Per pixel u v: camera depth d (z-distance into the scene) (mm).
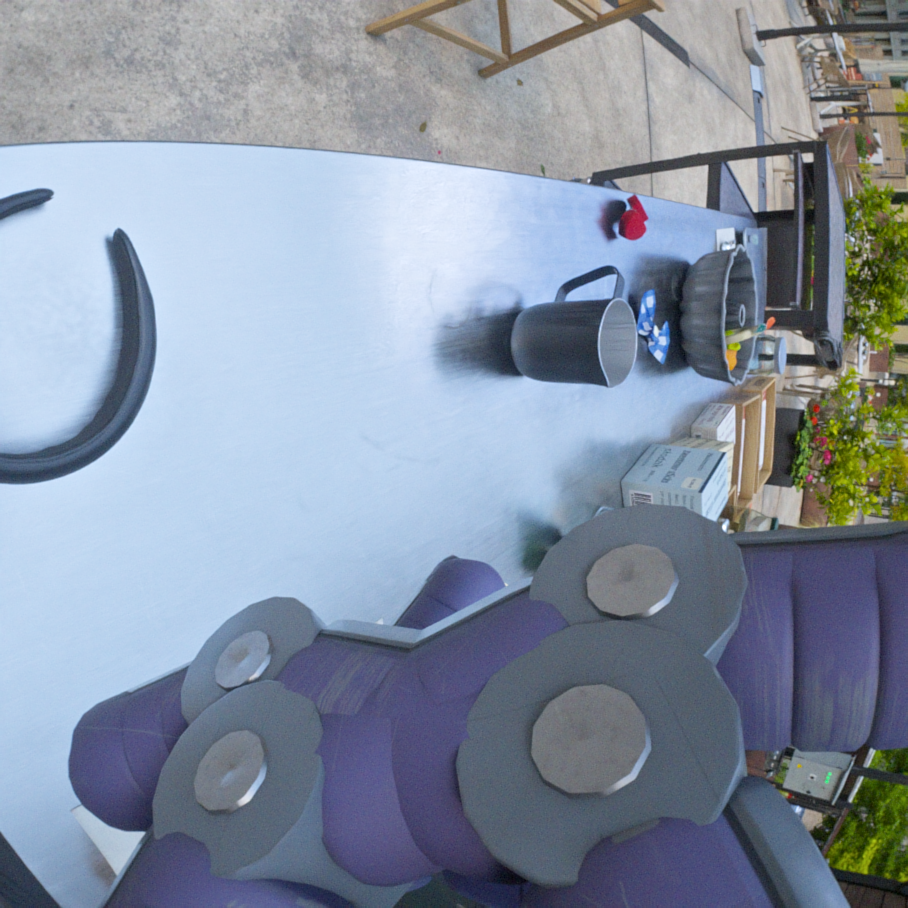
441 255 529
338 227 441
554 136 2210
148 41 1066
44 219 290
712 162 1832
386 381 498
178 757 53
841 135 5140
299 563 453
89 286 315
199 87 1174
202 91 1181
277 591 440
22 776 304
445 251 532
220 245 373
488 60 1868
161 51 1092
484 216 567
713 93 3708
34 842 306
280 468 430
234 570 410
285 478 434
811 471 6163
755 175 4672
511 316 618
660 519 51
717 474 833
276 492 430
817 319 1571
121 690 354
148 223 335
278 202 400
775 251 5028
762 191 4763
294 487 441
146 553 361
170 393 362
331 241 438
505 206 590
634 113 2734
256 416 410
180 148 342
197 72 1163
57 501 316
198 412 377
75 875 326
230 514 404
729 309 975
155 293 346
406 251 496
